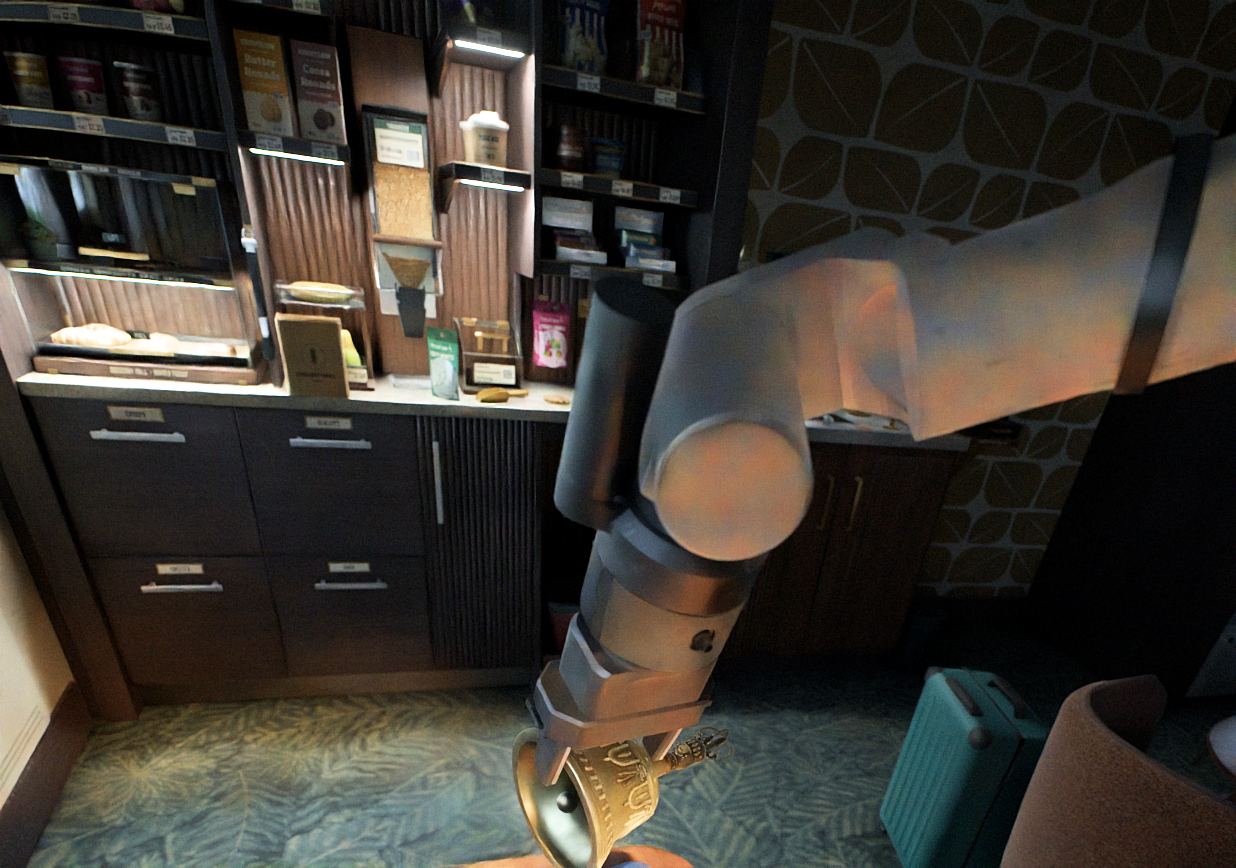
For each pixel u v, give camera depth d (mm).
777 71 2226
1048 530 3555
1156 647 3145
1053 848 1396
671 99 1882
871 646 3031
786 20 2160
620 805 540
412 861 1973
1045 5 2307
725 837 2191
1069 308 274
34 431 1845
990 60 2357
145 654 2261
